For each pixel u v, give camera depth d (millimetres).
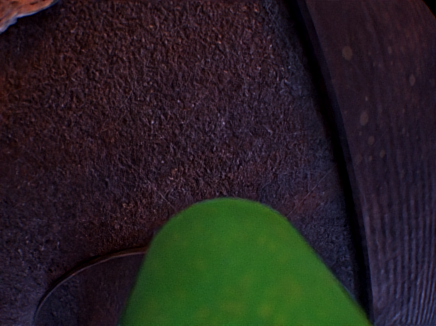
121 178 248
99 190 247
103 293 230
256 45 234
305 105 259
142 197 257
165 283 75
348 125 253
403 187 292
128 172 247
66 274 263
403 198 297
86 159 237
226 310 59
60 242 255
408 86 254
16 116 214
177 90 234
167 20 215
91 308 221
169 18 214
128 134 237
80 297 234
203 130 249
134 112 233
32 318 275
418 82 255
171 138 245
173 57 225
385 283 338
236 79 240
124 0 203
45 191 238
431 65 252
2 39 191
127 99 228
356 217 295
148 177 252
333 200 299
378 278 331
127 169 246
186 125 244
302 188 286
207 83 237
